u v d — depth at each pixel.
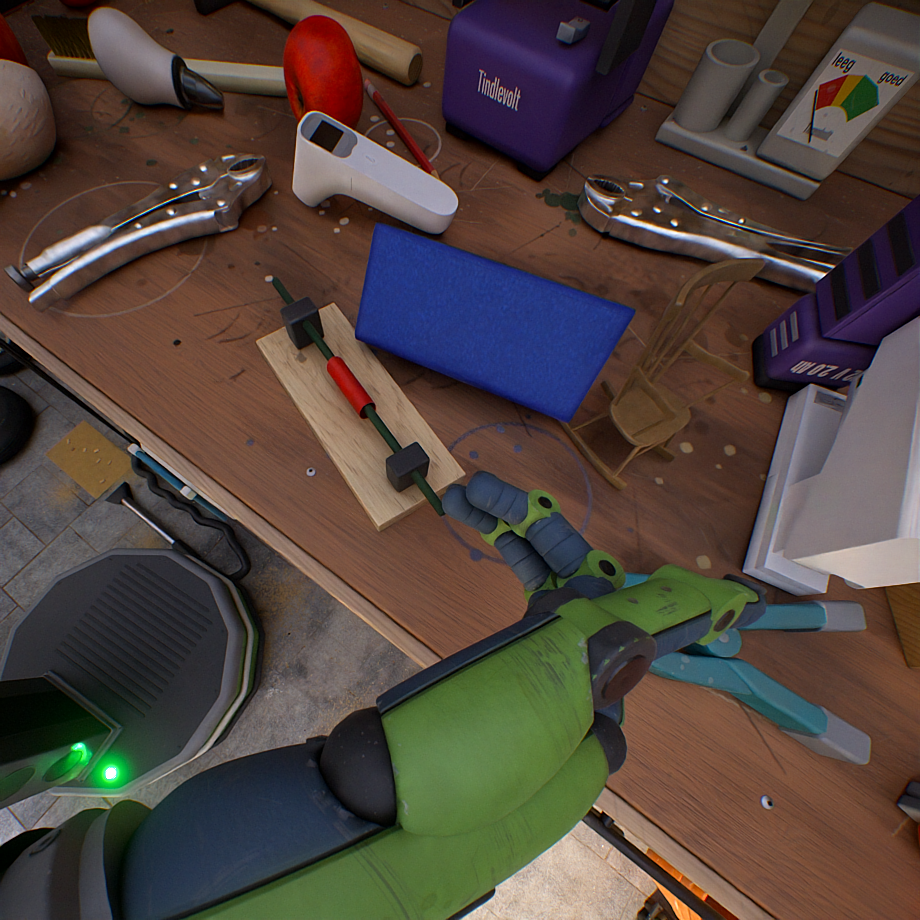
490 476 0.123
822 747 0.168
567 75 0.240
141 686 0.796
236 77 0.326
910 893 0.163
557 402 0.201
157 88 0.312
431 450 0.216
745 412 0.234
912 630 0.188
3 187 0.305
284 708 1.024
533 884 0.902
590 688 0.062
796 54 0.268
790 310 0.220
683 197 0.265
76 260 0.256
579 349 0.185
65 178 0.307
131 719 0.778
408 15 0.370
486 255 0.276
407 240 0.189
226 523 1.183
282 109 0.330
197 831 0.050
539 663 0.063
